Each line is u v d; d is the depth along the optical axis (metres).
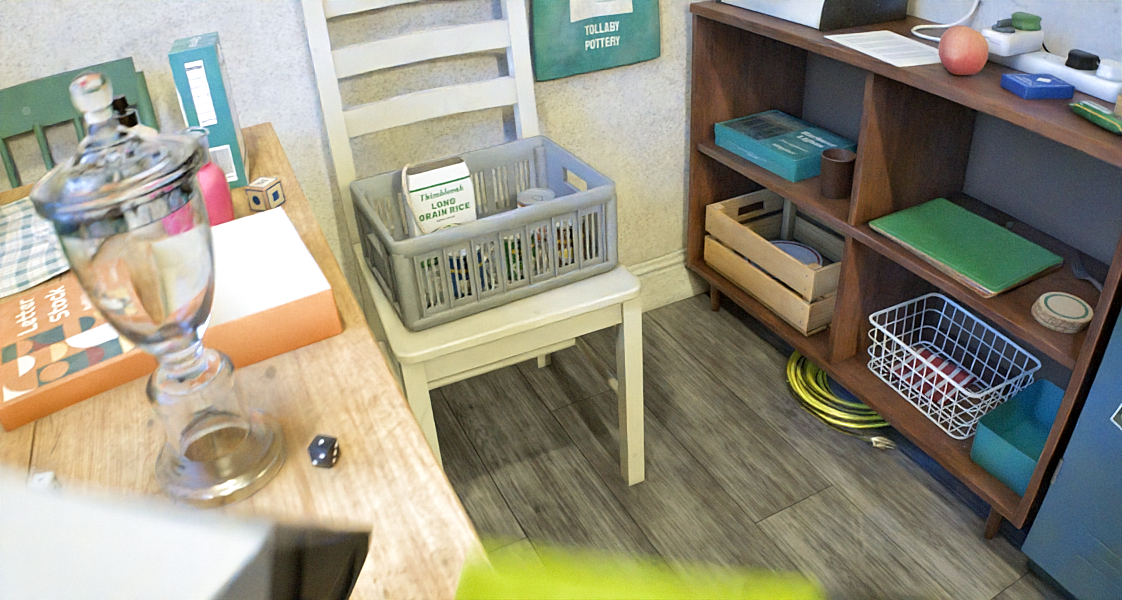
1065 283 1.211
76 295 0.746
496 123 1.612
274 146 1.139
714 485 1.505
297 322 0.673
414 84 1.493
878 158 1.357
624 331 1.325
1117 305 0.970
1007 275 1.210
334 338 0.695
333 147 1.380
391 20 1.413
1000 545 1.311
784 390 1.733
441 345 1.174
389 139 1.525
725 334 1.929
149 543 0.072
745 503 1.459
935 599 1.233
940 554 1.312
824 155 1.516
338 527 0.129
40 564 0.063
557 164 1.412
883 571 1.295
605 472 1.555
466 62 1.519
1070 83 1.084
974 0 1.376
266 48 1.335
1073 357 1.044
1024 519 1.190
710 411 1.691
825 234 1.905
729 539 1.389
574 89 1.654
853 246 1.440
